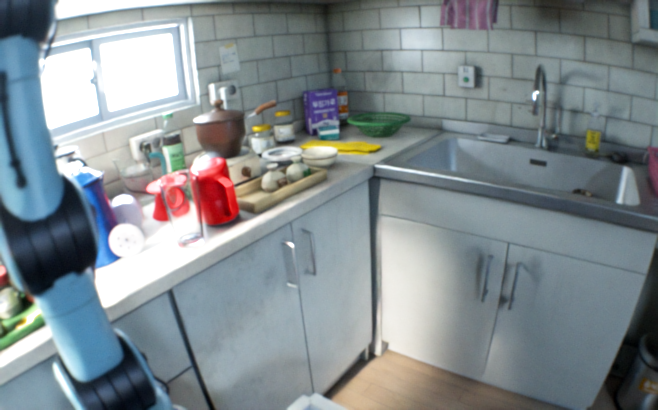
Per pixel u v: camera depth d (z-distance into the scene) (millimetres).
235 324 956
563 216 992
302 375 1237
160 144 1273
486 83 1507
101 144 1122
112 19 1037
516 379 1263
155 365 776
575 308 1047
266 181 1084
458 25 1225
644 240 850
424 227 1295
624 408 1098
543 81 1293
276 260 1036
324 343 1303
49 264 333
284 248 1052
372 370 1583
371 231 1443
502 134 1536
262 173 1283
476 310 1279
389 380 1521
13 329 558
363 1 1687
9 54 257
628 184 1163
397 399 1423
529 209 1051
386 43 1709
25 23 257
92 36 1023
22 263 307
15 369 498
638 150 1189
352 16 1753
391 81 1771
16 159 290
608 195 1246
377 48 1746
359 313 1454
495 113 1533
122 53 1160
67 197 350
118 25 1071
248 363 1019
